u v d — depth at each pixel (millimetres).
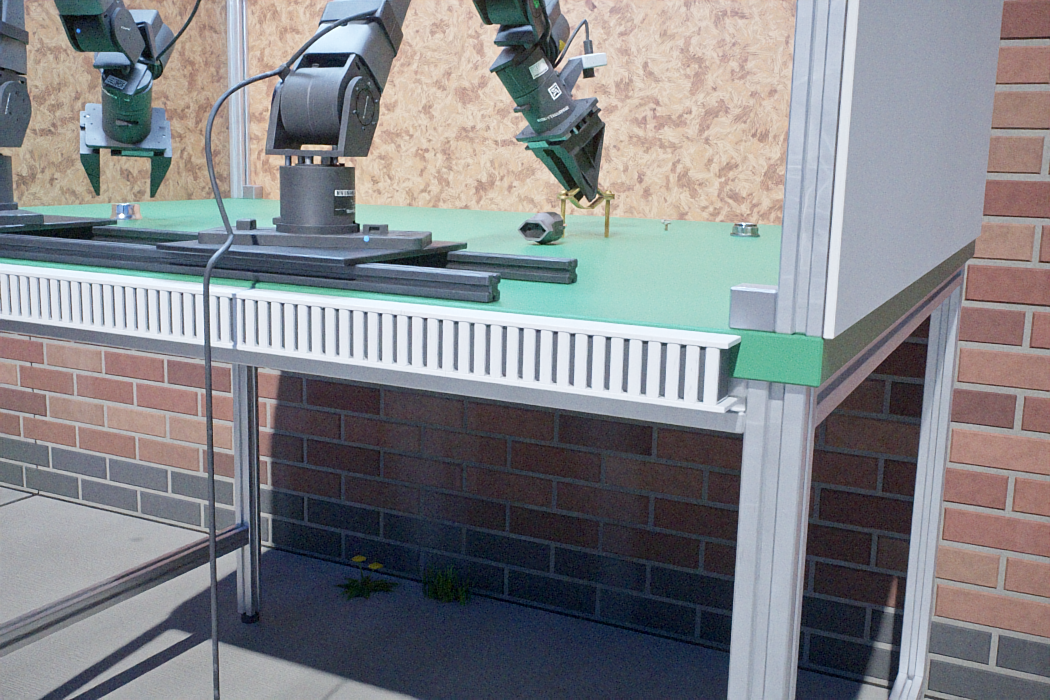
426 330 769
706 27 1760
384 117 2063
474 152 1986
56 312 935
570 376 723
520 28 1318
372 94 937
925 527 1678
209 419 821
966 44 1176
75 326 926
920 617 1693
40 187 1816
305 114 915
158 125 1482
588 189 1390
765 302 684
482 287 792
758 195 1760
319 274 858
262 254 857
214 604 847
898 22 765
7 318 964
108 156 1936
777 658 724
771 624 722
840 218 655
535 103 1326
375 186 2095
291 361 876
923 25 875
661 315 751
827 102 648
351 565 2693
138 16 1422
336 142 929
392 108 2052
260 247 894
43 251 997
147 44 1405
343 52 929
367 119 933
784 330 680
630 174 1855
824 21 649
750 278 988
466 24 1956
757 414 706
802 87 654
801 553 731
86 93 1880
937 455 1646
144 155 1468
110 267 958
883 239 803
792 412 695
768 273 1033
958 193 1261
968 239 1440
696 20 1765
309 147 2152
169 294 876
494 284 794
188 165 2111
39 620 1845
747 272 1038
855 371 856
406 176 2060
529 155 1936
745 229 1482
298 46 2130
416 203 2058
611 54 1840
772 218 1756
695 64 1777
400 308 777
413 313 767
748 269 1065
